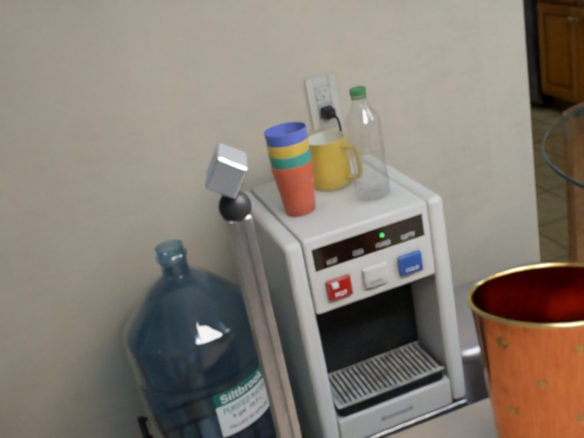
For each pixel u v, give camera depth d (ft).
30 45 4.794
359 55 5.527
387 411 5.016
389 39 5.562
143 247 5.463
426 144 5.942
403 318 5.326
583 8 14.143
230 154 2.042
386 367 5.187
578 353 3.235
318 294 4.557
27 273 5.252
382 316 5.263
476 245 6.408
